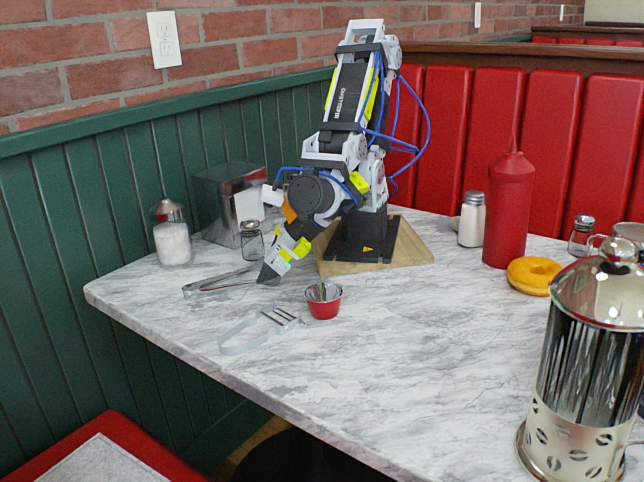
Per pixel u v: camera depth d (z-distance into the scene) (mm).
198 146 1130
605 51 1193
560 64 1300
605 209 1264
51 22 823
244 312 804
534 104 1321
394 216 1069
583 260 427
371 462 543
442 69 1466
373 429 561
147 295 870
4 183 807
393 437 548
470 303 790
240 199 1011
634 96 1163
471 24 2234
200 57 1096
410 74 1530
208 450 1361
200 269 951
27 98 819
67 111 882
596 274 401
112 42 924
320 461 1231
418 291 833
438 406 588
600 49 1202
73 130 865
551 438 455
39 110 843
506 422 555
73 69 874
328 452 1388
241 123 1222
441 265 912
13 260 845
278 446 1435
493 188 840
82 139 905
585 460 440
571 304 402
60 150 875
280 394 624
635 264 406
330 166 758
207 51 1108
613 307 380
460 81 1437
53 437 974
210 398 1335
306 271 921
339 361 678
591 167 1265
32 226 862
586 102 1243
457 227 1018
